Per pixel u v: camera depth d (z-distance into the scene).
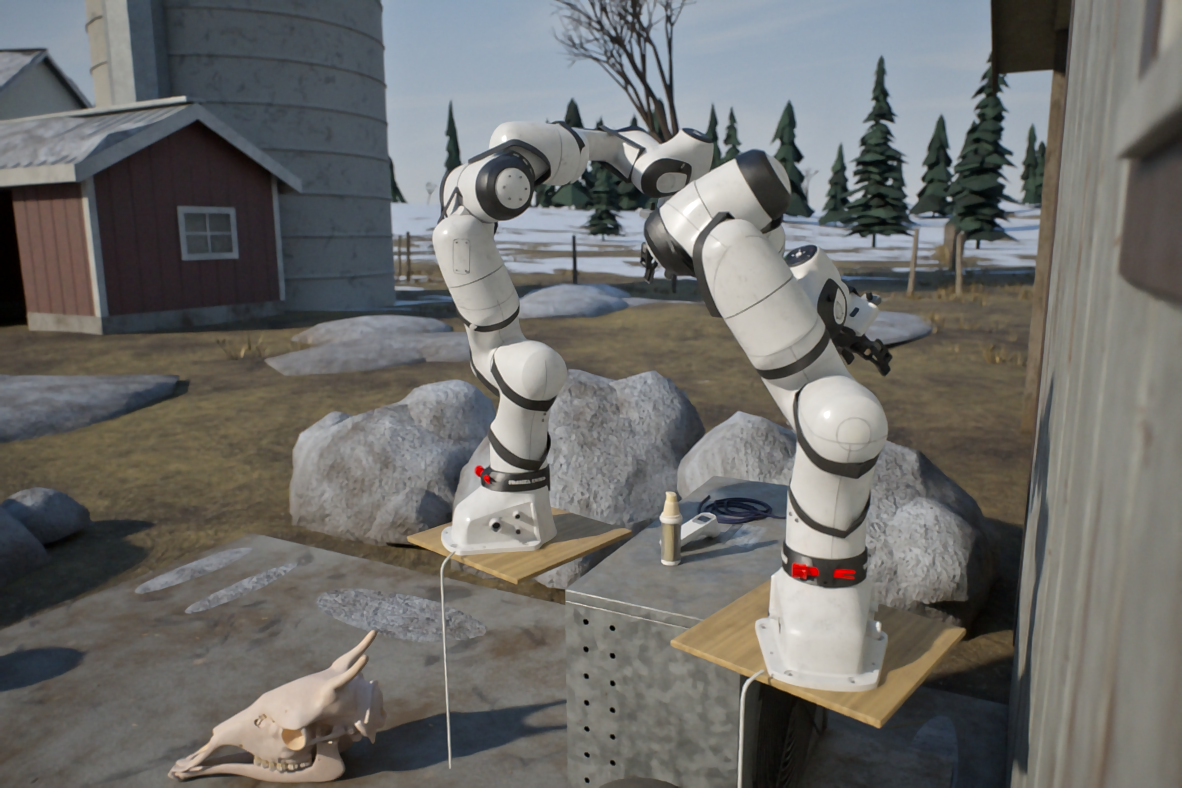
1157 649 0.337
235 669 2.554
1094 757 0.494
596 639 1.372
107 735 2.211
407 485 3.672
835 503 1.100
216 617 2.906
